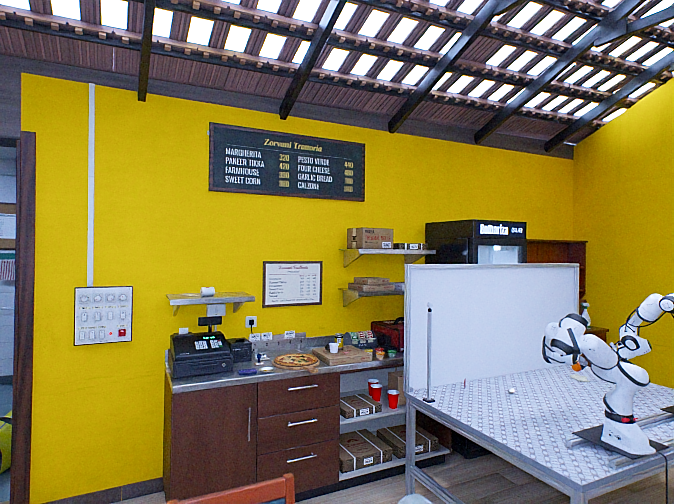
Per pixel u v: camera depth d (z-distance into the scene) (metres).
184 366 2.586
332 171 3.509
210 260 3.101
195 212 3.053
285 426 2.735
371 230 3.322
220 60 2.841
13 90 2.593
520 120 4.241
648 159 4.180
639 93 4.266
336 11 2.528
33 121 2.635
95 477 2.790
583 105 4.221
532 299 3.511
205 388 2.506
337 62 3.118
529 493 2.995
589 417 2.534
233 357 2.918
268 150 3.268
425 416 3.630
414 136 3.899
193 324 3.051
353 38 2.892
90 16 2.436
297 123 3.394
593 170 4.665
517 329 3.433
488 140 4.301
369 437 3.359
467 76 3.499
